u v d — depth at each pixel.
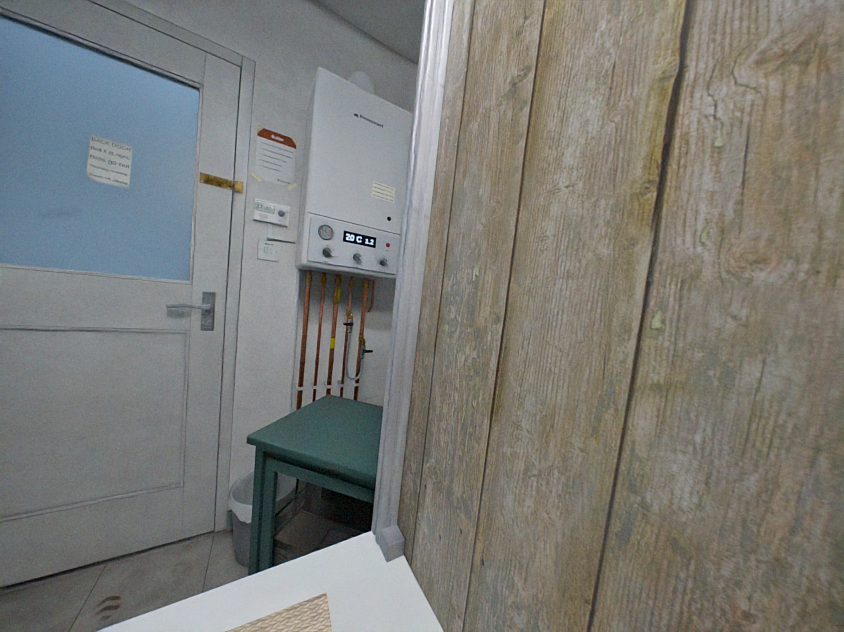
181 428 1.087
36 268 0.842
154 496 1.056
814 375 0.107
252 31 1.045
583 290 0.189
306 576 0.339
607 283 0.176
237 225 1.095
